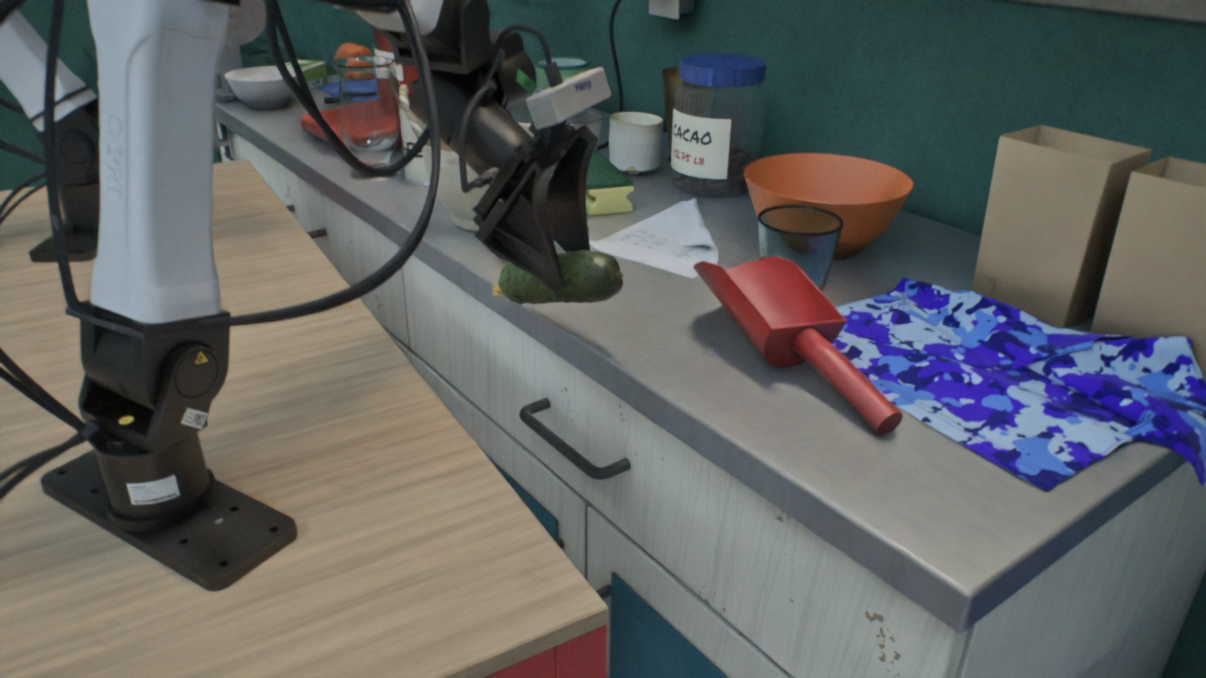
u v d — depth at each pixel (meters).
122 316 0.574
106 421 0.582
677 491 0.819
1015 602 0.640
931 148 1.135
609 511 0.931
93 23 0.526
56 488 0.637
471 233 1.093
